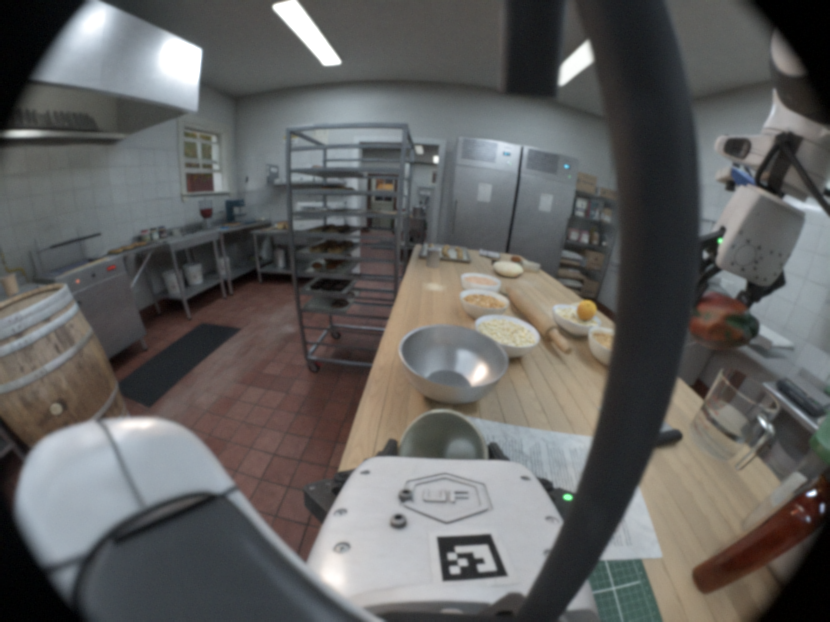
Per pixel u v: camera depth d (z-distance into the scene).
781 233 0.122
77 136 0.878
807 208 0.628
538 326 0.691
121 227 1.653
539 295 1.046
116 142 1.322
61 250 1.007
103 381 0.808
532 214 2.722
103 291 1.192
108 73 0.563
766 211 0.125
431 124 3.006
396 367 0.523
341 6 1.276
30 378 0.407
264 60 1.938
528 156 2.459
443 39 1.770
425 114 2.948
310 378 1.734
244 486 0.936
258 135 3.058
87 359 0.716
